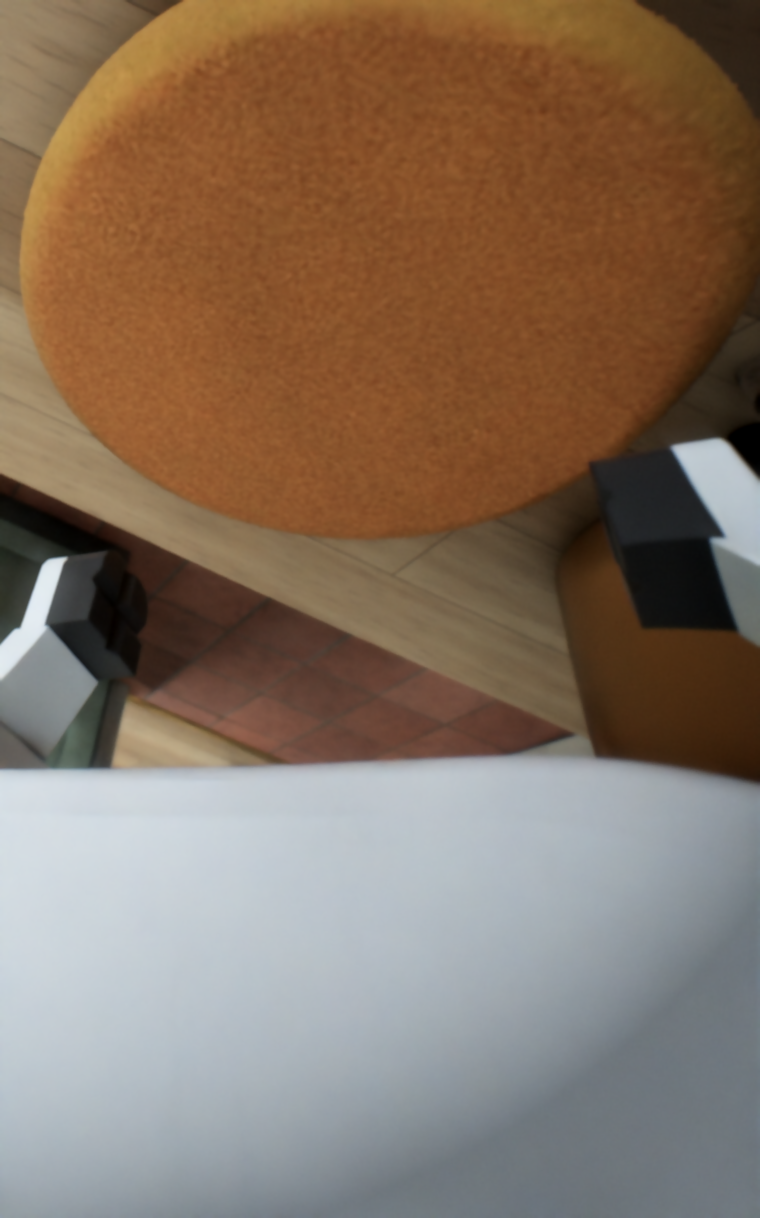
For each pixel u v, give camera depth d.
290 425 0.186
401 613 0.264
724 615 0.094
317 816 0.077
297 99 0.134
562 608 0.215
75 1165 0.069
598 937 0.062
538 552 0.227
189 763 2.405
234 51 0.132
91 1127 0.069
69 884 0.086
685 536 0.088
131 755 2.480
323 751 2.122
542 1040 0.060
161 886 0.080
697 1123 0.057
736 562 0.086
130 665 0.138
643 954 0.061
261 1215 0.062
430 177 0.137
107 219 0.161
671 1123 0.057
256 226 0.153
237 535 0.259
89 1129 0.069
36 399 0.240
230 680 1.990
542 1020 0.061
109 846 0.087
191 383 0.185
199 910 0.076
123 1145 0.068
